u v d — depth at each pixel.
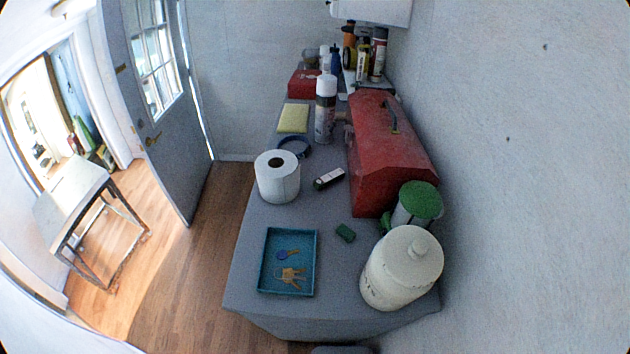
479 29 0.292
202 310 1.222
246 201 1.954
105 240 1.454
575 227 0.125
